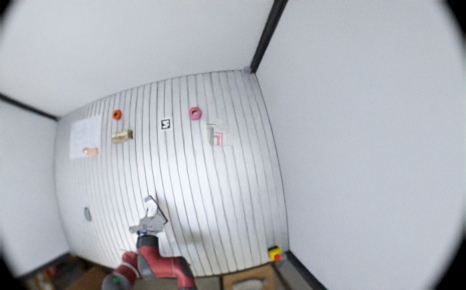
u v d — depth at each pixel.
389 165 0.136
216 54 0.612
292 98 0.475
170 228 0.548
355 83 0.199
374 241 0.129
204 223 0.575
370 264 0.109
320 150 0.363
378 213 0.144
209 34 0.473
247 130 0.708
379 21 0.082
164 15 0.323
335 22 0.182
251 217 0.605
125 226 0.508
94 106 0.629
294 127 0.499
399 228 0.080
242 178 0.645
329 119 0.309
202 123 0.683
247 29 0.471
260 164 0.669
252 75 0.782
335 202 0.293
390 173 0.132
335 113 0.282
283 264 1.045
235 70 0.777
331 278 0.217
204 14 0.366
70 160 0.522
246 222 0.597
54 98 0.375
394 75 0.101
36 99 0.259
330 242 0.282
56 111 0.479
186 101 0.700
